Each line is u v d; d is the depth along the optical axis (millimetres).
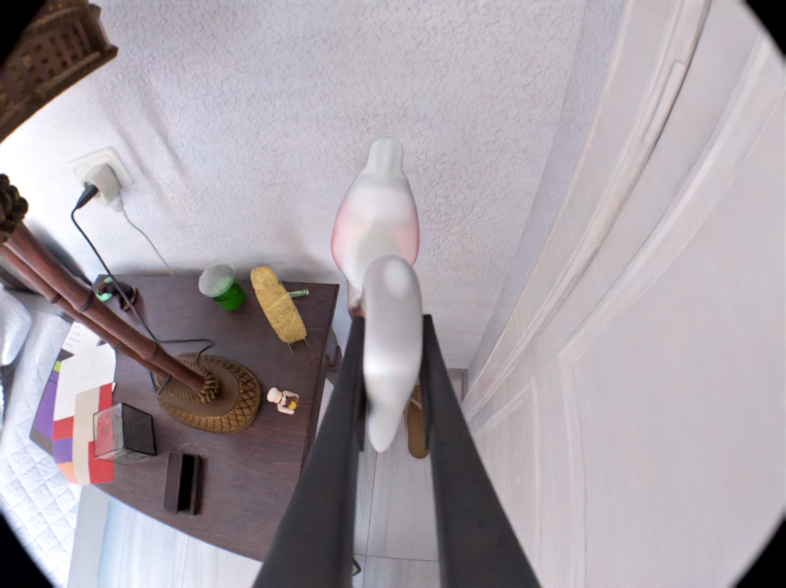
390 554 721
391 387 69
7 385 468
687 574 78
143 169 408
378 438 78
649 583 101
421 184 423
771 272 75
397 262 87
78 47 65
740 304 93
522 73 278
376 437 78
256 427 427
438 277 595
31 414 471
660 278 158
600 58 202
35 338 551
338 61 287
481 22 239
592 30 202
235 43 263
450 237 504
